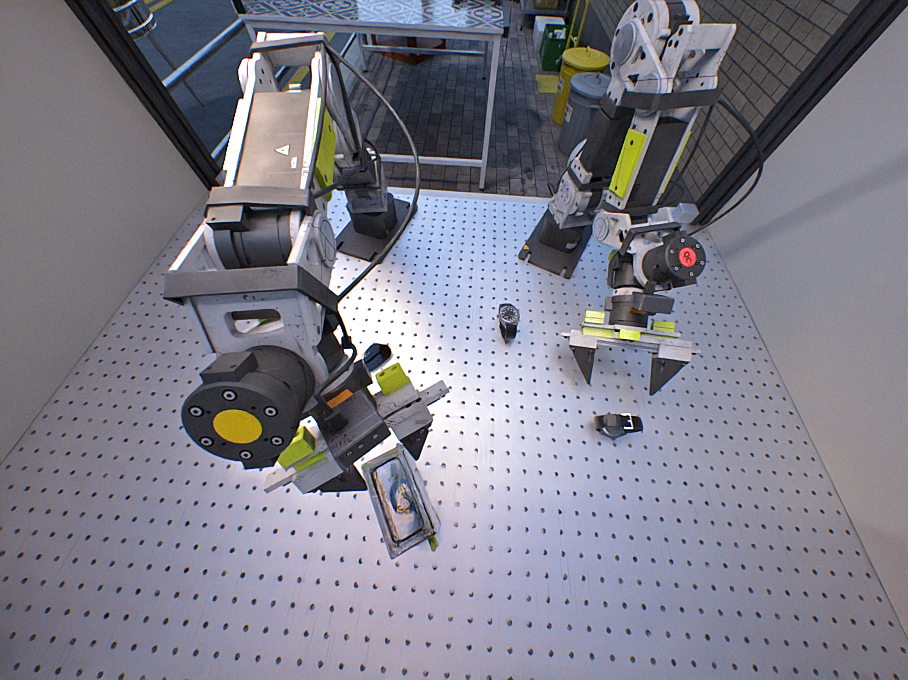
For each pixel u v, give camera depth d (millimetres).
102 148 556
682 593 407
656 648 379
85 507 434
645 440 506
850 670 373
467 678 363
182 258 190
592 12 3077
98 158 551
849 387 469
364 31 1511
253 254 214
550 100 2998
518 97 3008
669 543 435
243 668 359
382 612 388
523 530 438
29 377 482
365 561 414
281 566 408
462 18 1530
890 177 439
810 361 525
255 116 263
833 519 456
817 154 536
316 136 236
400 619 385
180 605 385
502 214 779
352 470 335
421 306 628
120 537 418
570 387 549
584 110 2205
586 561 421
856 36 462
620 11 2482
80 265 537
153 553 410
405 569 411
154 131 645
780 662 375
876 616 400
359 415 237
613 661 372
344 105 343
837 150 506
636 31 379
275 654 366
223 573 405
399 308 624
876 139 457
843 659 378
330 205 776
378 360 556
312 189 244
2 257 444
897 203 430
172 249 685
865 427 447
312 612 386
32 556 404
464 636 379
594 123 487
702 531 443
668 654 376
